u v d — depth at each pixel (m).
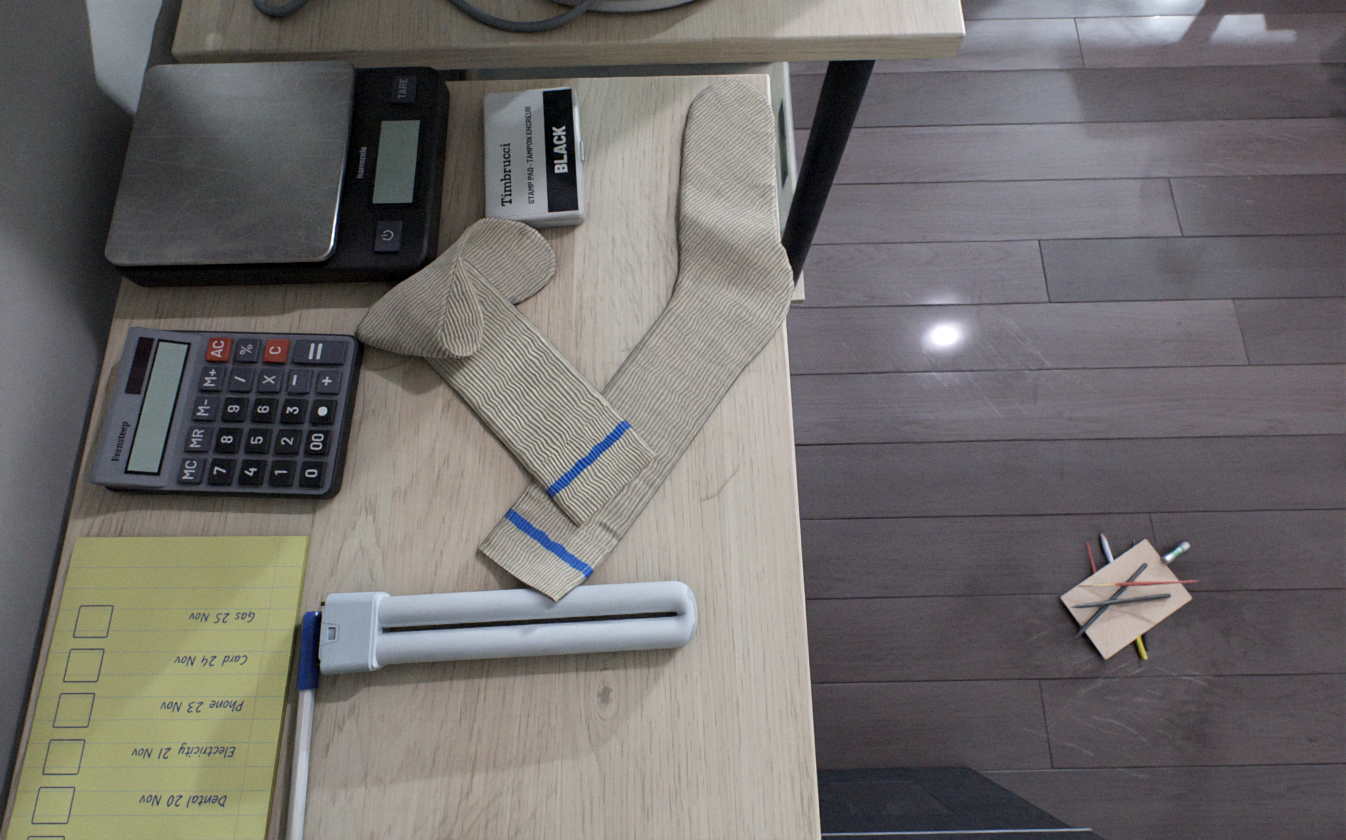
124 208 0.446
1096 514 1.154
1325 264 1.274
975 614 1.113
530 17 0.527
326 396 0.434
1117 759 1.055
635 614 0.408
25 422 0.422
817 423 1.201
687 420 0.436
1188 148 1.343
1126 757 1.055
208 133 0.461
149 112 0.466
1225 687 1.080
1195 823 1.030
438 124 0.476
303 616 0.401
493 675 0.400
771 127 0.494
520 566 0.409
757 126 0.495
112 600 0.409
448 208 0.483
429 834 0.378
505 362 0.448
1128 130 1.356
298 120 0.463
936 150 1.347
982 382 1.218
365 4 0.531
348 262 0.446
